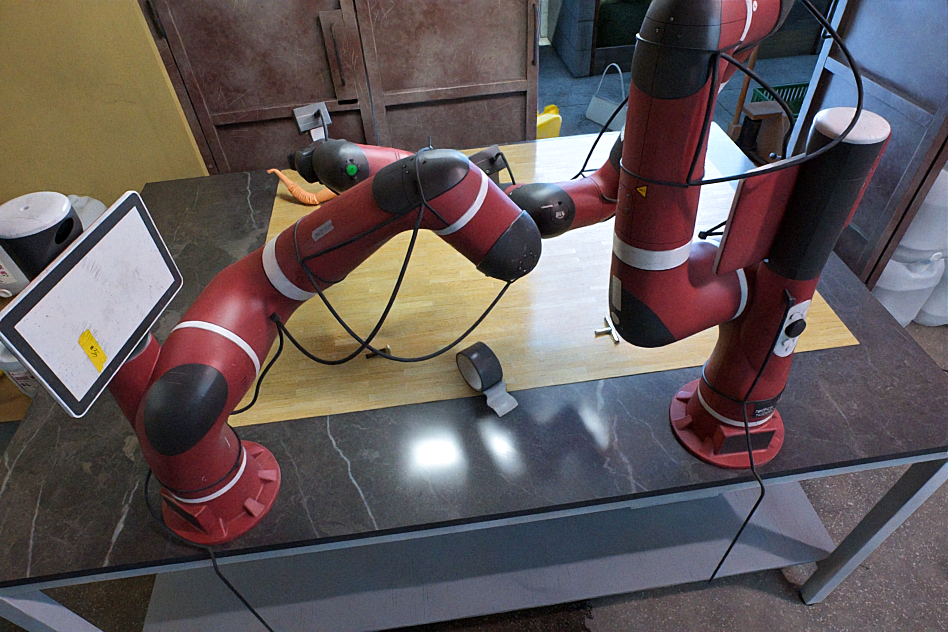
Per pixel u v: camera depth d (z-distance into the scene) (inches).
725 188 66.26
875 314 51.24
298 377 48.95
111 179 79.73
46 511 41.05
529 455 42.74
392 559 63.63
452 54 77.30
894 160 75.50
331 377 48.80
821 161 27.47
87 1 64.87
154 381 30.78
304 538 38.89
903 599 66.83
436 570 62.57
